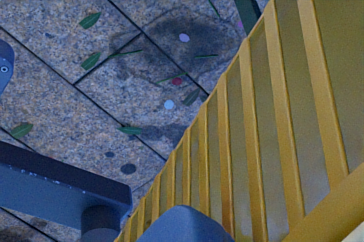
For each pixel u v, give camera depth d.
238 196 0.218
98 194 0.530
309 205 0.228
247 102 0.140
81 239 0.516
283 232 0.240
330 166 0.102
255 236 0.119
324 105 0.109
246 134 0.136
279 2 0.154
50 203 0.527
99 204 0.535
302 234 0.095
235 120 0.188
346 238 0.086
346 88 0.183
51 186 0.514
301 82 0.179
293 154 0.114
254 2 0.942
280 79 0.128
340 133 0.102
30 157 0.515
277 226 0.236
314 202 0.227
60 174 0.521
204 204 0.147
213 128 0.189
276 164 0.207
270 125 0.192
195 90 1.619
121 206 0.540
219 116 0.154
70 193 0.522
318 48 0.117
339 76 0.179
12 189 0.511
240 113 0.186
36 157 0.519
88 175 0.539
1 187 0.508
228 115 0.150
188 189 0.161
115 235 0.515
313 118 0.192
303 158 0.206
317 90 0.113
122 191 0.550
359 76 0.180
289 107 0.122
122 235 0.221
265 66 0.173
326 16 0.162
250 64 0.146
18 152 0.511
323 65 0.113
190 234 0.116
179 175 0.205
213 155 0.199
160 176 0.187
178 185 0.209
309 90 0.182
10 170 0.498
